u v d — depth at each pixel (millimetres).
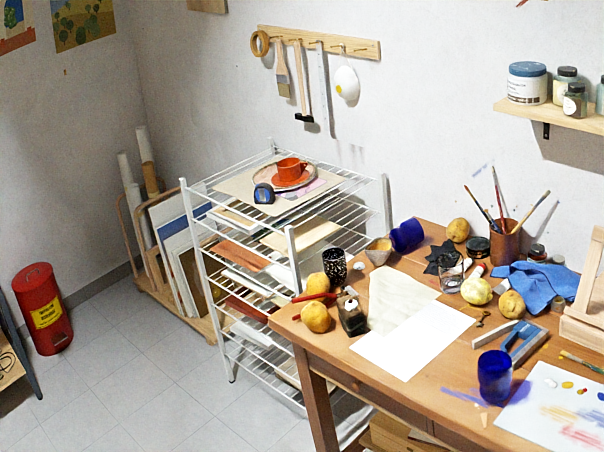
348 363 1549
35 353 2586
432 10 1875
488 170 1982
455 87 1934
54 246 2792
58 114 2682
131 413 2348
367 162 2278
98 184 2986
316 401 1817
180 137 3022
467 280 1767
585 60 1664
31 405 2272
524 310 1694
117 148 3053
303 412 2450
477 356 1585
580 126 1562
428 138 2071
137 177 3207
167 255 2750
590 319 1583
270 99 2472
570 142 1782
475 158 1993
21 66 2418
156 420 2333
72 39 2643
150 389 2489
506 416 1396
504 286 1843
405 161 2168
